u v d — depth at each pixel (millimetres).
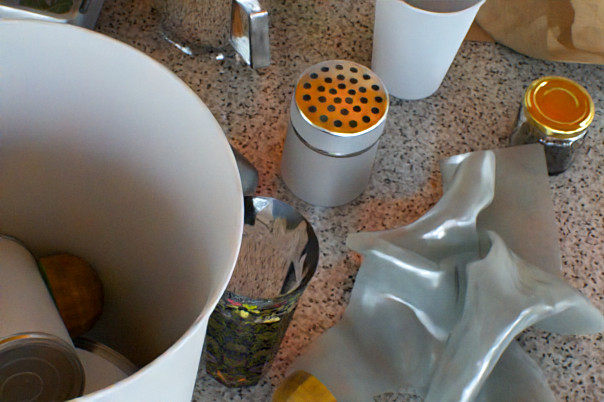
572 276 1208
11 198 1005
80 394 976
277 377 1127
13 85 924
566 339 1175
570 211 1243
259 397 1116
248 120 1254
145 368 775
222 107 1258
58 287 1004
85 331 1022
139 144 931
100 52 898
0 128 952
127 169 956
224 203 857
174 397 872
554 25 1346
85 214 1010
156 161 929
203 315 796
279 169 1230
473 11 1200
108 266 1042
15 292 972
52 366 958
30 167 983
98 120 936
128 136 933
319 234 1201
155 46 1285
